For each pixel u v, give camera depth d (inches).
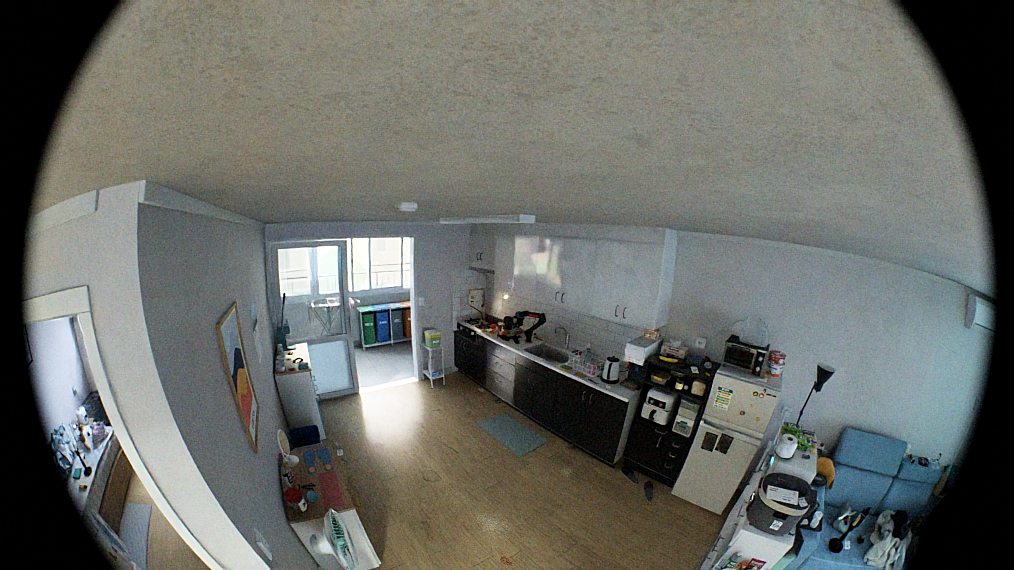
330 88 8.06
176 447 12.57
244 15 2.82
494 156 19.84
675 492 78.05
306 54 5.54
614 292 104.94
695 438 74.52
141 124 4.07
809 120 5.97
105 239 7.31
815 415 56.59
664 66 6.48
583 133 13.87
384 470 93.01
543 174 25.48
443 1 4.53
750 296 77.27
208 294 29.28
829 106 4.49
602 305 109.40
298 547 34.63
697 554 53.01
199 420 18.33
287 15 3.59
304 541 38.52
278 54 5.03
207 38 2.77
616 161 18.65
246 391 42.69
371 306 209.45
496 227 155.33
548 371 120.10
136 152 5.67
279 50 4.86
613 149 16.01
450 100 10.46
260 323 78.42
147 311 11.78
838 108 4.25
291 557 27.40
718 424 70.27
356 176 25.42
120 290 9.13
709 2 3.24
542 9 4.86
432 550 62.02
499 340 145.02
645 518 72.68
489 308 186.70
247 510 21.34
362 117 11.41
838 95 3.69
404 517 72.96
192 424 16.31
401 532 66.75
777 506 29.71
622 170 21.03
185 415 15.37
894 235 13.42
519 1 4.61
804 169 10.59
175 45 2.11
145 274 11.69
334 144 14.86
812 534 27.01
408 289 234.94
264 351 78.20
